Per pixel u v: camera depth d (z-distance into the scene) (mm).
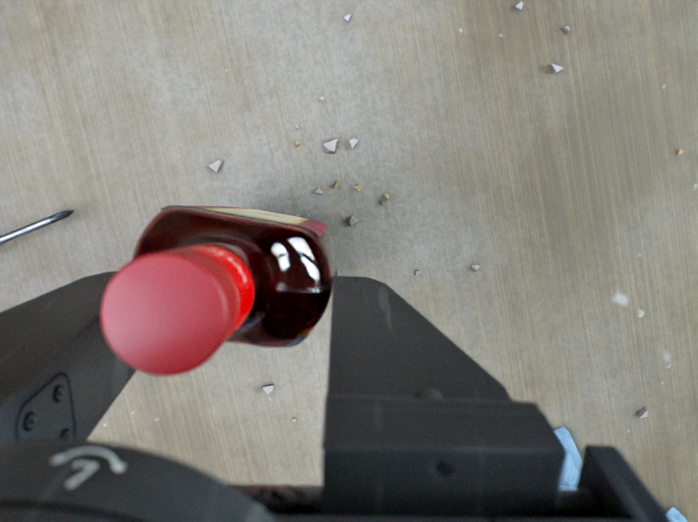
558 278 269
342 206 260
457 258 265
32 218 254
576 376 275
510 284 268
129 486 52
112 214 255
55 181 253
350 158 258
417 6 252
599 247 268
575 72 259
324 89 254
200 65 250
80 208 255
